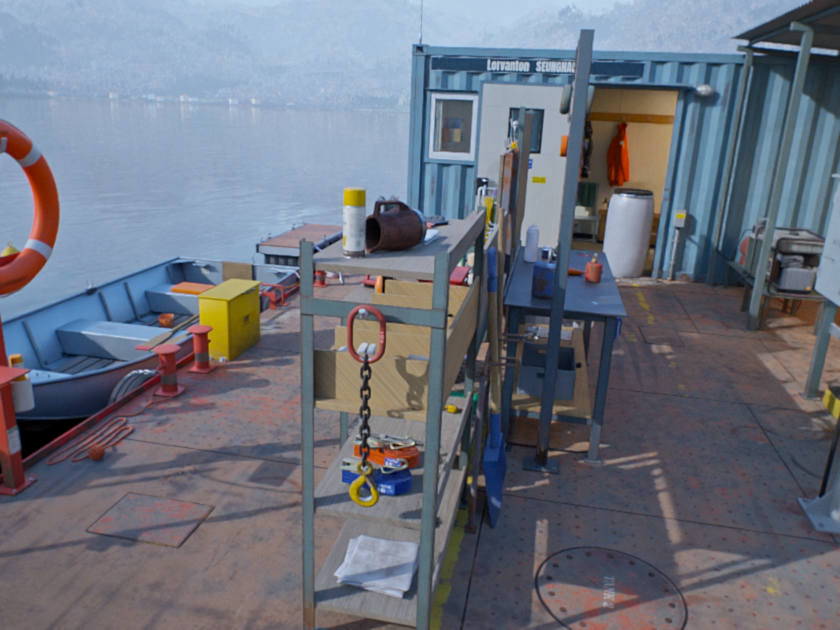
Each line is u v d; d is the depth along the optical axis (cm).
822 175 696.4
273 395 411.2
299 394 414.4
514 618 237.1
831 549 283.7
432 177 779.7
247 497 303.2
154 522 281.5
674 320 604.2
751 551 280.2
